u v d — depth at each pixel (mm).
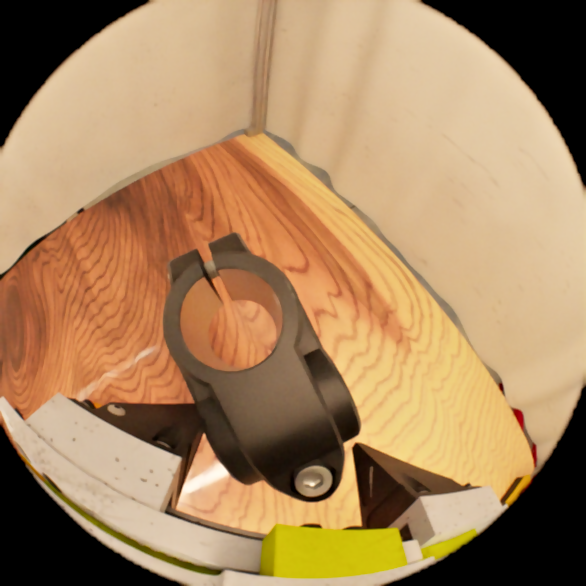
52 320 348
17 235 359
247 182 507
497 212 273
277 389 102
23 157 257
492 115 203
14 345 312
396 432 335
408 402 356
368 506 87
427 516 54
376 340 394
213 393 100
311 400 101
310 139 497
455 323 1346
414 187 369
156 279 402
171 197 476
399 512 68
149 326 369
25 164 272
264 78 453
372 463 103
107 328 359
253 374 103
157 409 91
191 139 513
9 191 276
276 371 104
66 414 53
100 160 416
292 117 516
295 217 478
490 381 376
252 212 475
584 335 183
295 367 104
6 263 359
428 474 89
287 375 103
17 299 350
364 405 351
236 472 96
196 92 422
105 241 423
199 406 106
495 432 333
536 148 174
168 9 219
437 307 429
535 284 258
